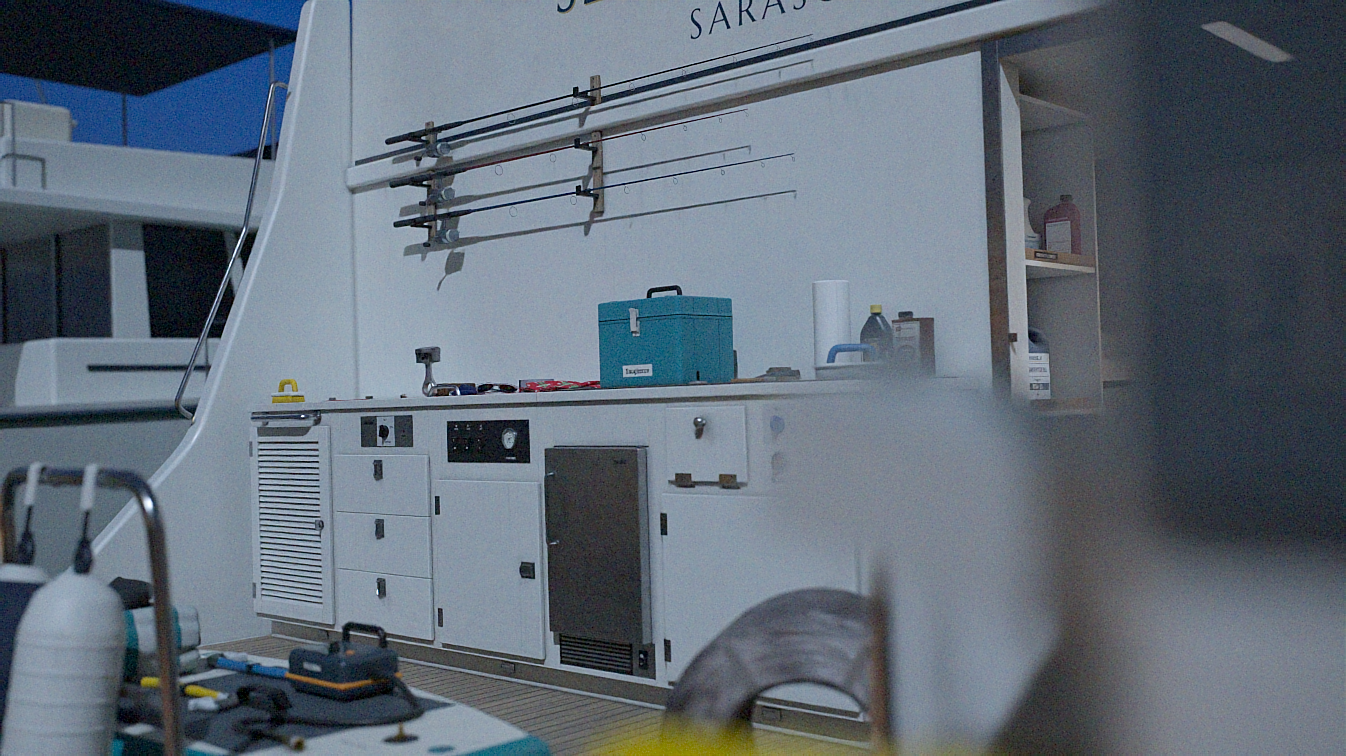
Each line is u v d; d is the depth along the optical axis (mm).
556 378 4684
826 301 3673
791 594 2369
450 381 5101
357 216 5526
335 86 5508
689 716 2170
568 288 4638
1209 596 252
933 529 369
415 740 2395
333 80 5502
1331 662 235
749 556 3345
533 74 4767
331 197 5474
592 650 3766
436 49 5172
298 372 5332
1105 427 265
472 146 4952
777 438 407
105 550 4735
